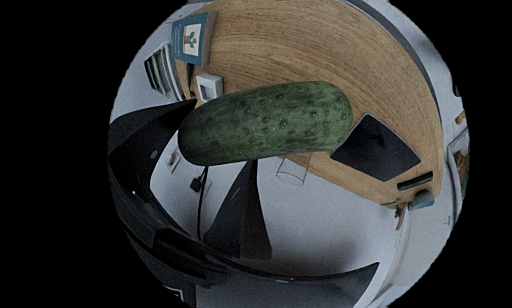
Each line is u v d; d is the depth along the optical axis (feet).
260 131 0.166
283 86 0.172
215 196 0.919
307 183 1.321
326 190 1.355
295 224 1.050
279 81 0.520
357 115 0.508
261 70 0.482
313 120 0.169
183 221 0.622
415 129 0.320
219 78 0.546
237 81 0.582
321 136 0.184
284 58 0.393
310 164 1.164
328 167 1.080
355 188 1.264
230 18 0.165
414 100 0.221
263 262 0.731
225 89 0.667
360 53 0.239
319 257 0.893
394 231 1.372
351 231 1.164
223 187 0.994
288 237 0.957
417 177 0.536
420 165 0.440
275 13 0.169
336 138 0.190
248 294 0.221
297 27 0.231
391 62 0.180
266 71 0.482
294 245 0.924
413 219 1.907
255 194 0.202
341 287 0.340
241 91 0.171
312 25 0.206
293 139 0.183
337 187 1.429
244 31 0.264
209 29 0.184
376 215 1.422
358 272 0.448
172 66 0.477
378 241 1.156
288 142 0.186
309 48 0.315
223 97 0.165
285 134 0.174
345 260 0.904
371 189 1.128
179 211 0.650
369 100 0.402
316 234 1.046
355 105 0.467
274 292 0.286
